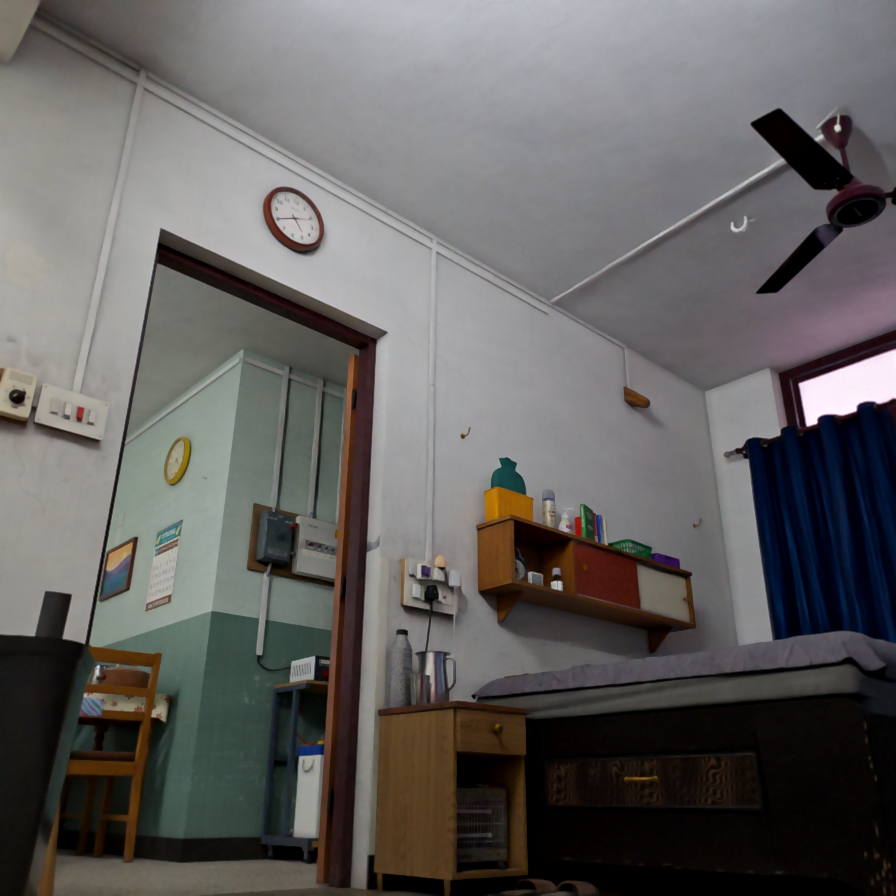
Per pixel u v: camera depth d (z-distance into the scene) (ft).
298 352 15.882
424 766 8.508
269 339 15.445
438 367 11.796
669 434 15.733
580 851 8.192
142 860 12.643
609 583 11.977
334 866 8.879
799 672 7.168
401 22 9.162
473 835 8.587
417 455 10.990
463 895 8.120
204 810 12.699
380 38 9.356
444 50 9.498
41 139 8.614
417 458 10.974
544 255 13.024
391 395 10.990
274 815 13.439
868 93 10.024
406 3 8.945
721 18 9.086
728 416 16.669
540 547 12.066
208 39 9.385
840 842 6.463
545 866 10.336
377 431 10.838
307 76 9.852
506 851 8.607
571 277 13.561
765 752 7.093
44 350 7.975
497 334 12.975
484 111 10.329
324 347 15.701
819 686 6.902
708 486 16.173
